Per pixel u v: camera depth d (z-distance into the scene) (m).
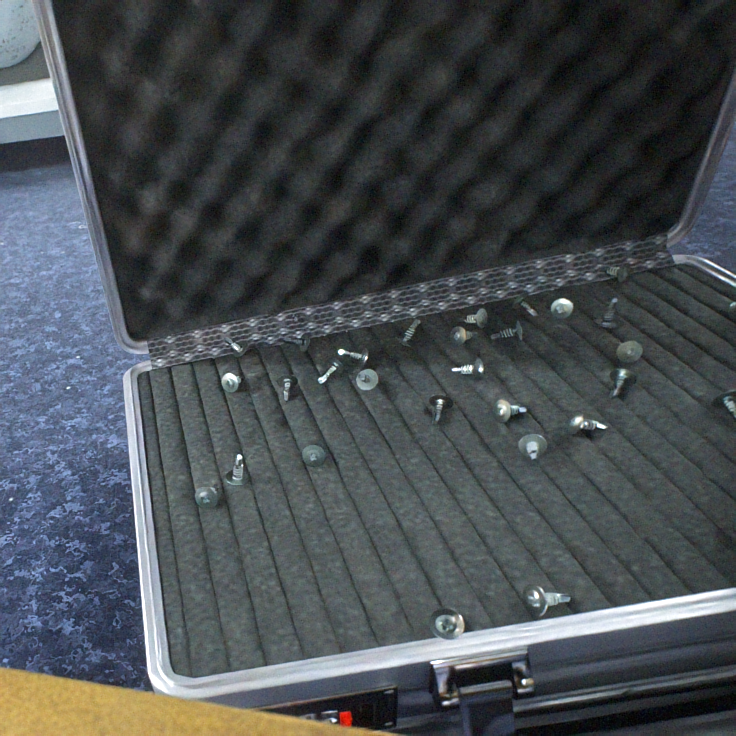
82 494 0.596
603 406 0.440
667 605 0.321
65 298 0.919
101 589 0.507
